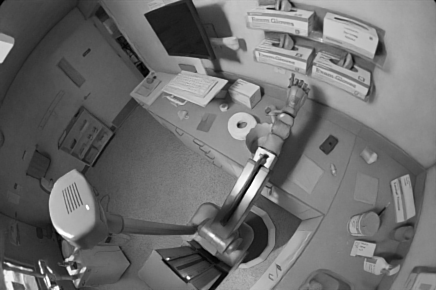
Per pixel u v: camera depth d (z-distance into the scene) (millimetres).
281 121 593
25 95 1108
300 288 512
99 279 1192
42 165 1726
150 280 434
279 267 863
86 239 202
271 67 821
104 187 2331
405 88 307
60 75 1490
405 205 402
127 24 1158
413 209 364
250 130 818
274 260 1275
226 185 1755
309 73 680
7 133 954
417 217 324
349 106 648
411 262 211
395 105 405
